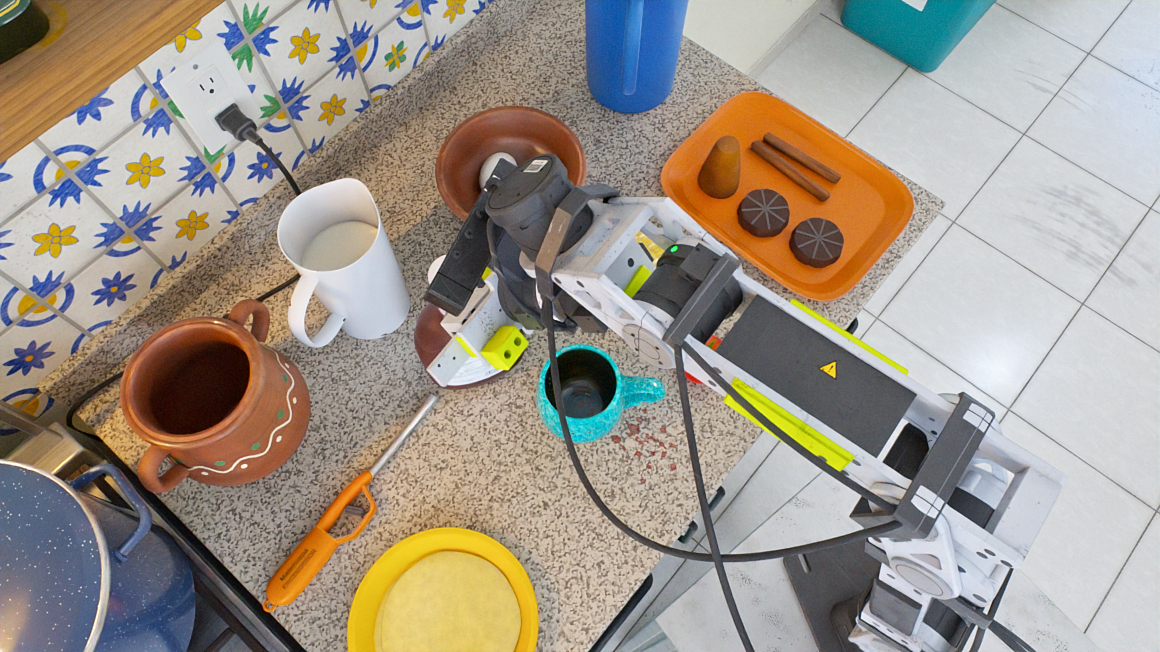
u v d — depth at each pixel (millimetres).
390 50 992
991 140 2160
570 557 858
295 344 953
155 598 742
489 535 867
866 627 717
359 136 1025
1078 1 2343
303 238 865
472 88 1098
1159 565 1738
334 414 920
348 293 837
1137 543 1755
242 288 982
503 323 669
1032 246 2036
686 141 1042
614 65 1000
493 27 1105
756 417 483
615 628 943
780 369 506
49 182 744
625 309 511
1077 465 1821
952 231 2054
